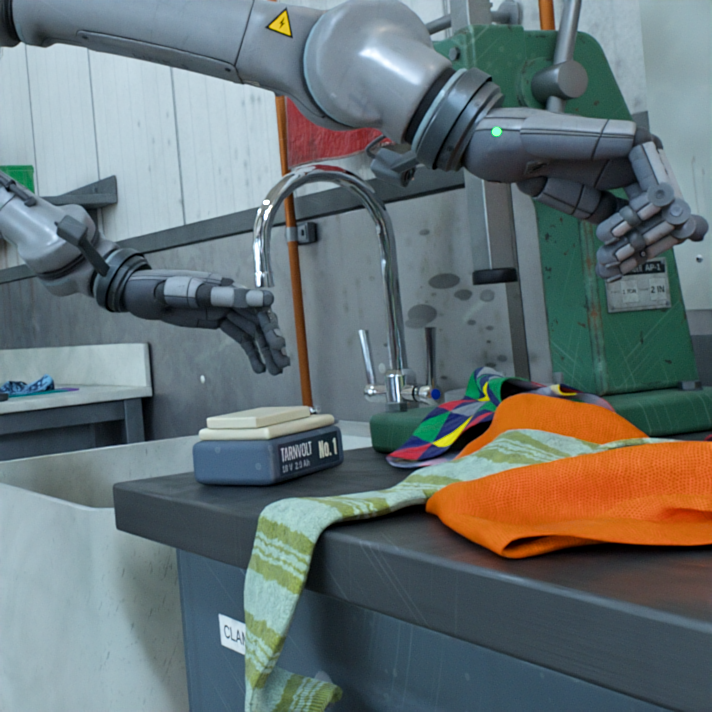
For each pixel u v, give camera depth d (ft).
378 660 2.468
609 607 1.783
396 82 2.473
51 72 9.697
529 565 2.025
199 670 3.215
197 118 7.460
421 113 2.484
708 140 4.008
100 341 9.119
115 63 8.540
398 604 2.242
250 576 2.610
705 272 4.047
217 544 2.883
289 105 5.870
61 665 4.303
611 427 2.691
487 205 3.559
